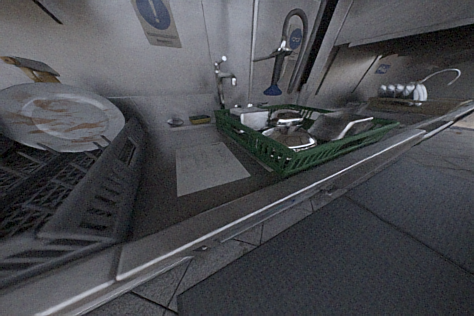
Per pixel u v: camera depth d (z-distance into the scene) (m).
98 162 0.184
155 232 0.160
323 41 0.681
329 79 0.830
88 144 0.337
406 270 0.663
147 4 0.384
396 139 0.427
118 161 0.228
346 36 0.598
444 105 0.801
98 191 0.161
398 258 0.708
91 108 0.343
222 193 0.236
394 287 0.608
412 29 0.449
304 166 0.276
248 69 0.655
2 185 0.240
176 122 0.533
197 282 0.624
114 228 0.156
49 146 0.307
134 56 0.450
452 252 0.735
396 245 0.765
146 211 0.203
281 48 0.365
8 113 0.282
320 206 1.010
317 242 0.778
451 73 1.616
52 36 0.356
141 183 0.259
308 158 0.252
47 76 0.321
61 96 0.315
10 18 0.315
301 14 0.342
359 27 0.552
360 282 0.623
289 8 0.544
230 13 0.477
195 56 0.524
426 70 1.642
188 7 0.423
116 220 0.165
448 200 1.061
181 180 0.266
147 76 0.504
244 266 0.675
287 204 0.838
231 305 0.556
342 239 0.793
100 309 0.548
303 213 0.955
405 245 0.765
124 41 0.417
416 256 0.717
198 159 0.339
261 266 0.675
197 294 0.585
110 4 0.359
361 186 1.200
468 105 1.141
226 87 0.673
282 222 0.893
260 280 0.627
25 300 0.110
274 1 0.506
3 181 0.246
